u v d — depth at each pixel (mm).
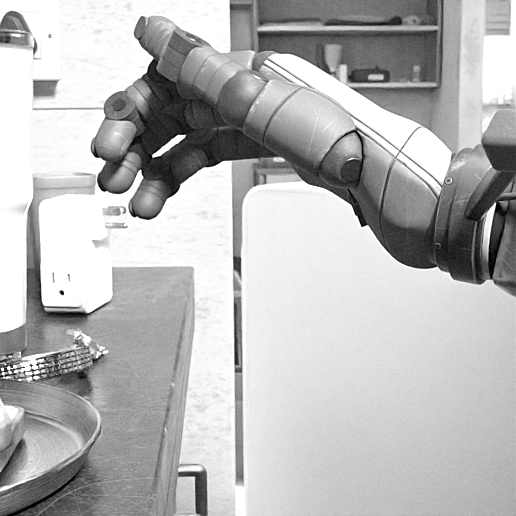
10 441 408
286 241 1540
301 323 1541
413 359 1409
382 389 1452
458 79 4530
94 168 984
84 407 468
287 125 448
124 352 634
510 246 419
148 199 531
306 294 1526
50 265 744
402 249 458
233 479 1044
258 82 454
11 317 622
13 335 625
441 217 433
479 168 429
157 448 453
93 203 749
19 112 601
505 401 1318
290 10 5027
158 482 415
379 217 449
